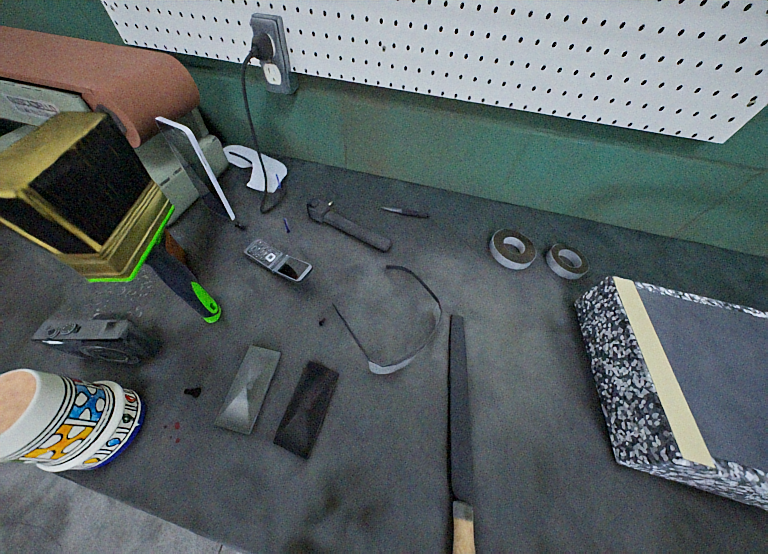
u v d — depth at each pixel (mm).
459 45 383
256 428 306
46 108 364
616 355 330
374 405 326
